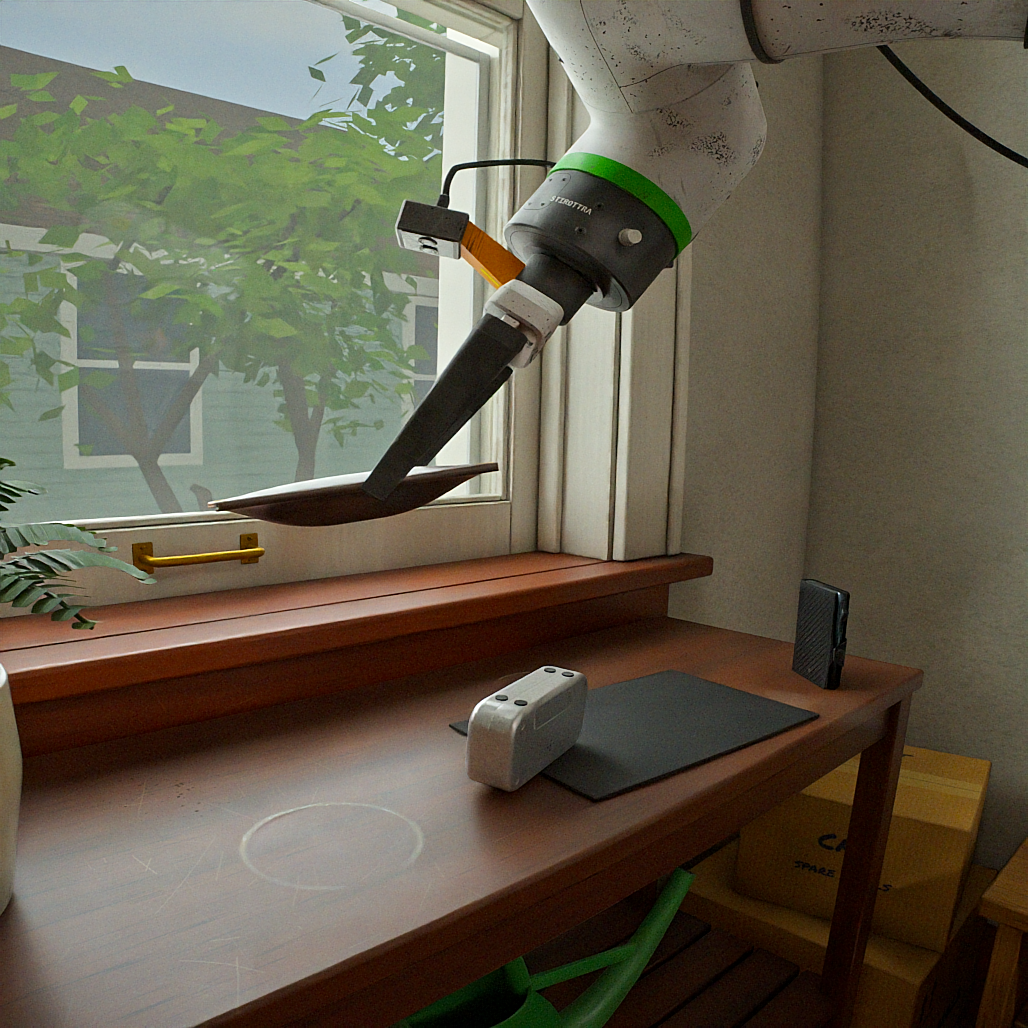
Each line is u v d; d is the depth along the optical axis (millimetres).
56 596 278
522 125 895
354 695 662
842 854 931
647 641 849
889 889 901
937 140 1042
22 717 511
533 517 994
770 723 602
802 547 1262
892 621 1173
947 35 337
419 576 820
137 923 334
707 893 1020
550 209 474
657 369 922
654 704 645
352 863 399
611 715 620
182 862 389
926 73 1038
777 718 612
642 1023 762
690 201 481
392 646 721
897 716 727
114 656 515
